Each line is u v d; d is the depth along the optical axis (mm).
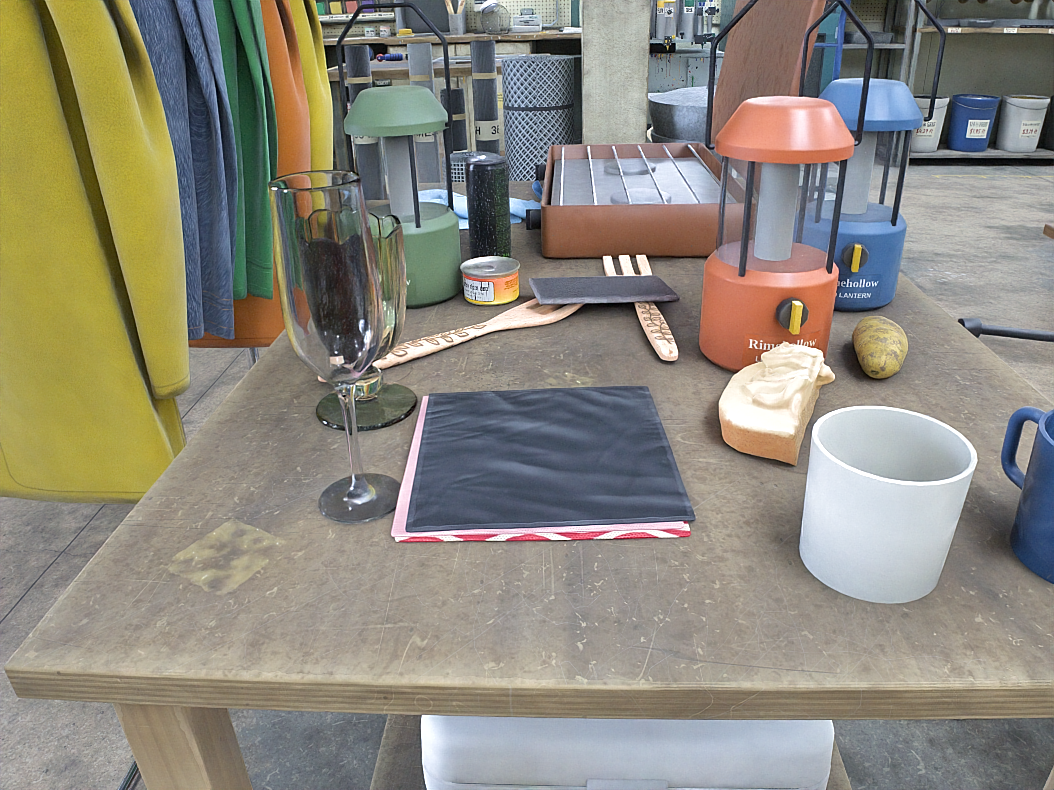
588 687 385
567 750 662
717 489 534
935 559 419
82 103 642
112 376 758
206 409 2374
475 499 525
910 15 4931
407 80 5093
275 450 598
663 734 664
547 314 820
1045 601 423
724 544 480
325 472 568
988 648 395
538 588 450
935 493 392
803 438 591
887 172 831
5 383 774
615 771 667
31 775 1226
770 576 452
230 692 400
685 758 657
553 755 663
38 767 1239
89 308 726
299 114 1065
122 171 668
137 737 466
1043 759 1196
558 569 464
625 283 865
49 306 728
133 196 679
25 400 777
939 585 439
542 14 5456
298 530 506
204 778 480
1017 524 459
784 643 405
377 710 400
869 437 471
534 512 511
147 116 699
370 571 468
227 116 832
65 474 815
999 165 5366
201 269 903
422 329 810
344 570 469
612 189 1161
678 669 392
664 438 588
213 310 921
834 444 468
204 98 820
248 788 542
